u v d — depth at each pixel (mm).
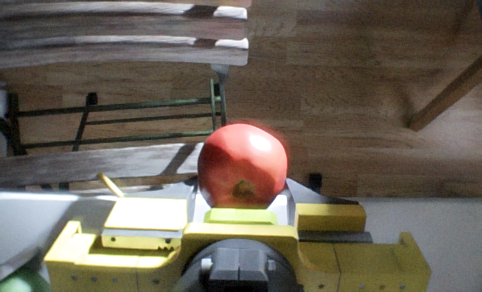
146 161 645
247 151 260
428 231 421
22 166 632
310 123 1086
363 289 202
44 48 381
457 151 1109
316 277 199
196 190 283
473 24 1091
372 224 418
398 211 418
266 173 263
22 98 1047
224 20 328
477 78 894
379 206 417
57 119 1055
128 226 208
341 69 1081
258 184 266
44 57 400
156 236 204
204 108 1071
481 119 1107
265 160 262
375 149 1098
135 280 201
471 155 1112
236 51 387
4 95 962
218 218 197
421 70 1092
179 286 167
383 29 1081
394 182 1106
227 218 197
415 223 420
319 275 199
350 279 200
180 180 1078
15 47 378
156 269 198
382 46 1083
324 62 1078
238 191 271
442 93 993
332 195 1100
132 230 208
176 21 333
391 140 1099
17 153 648
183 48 387
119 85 1057
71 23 335
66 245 207
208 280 160
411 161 1105
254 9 1062
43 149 1057
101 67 1052
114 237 208
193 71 1064
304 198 245
